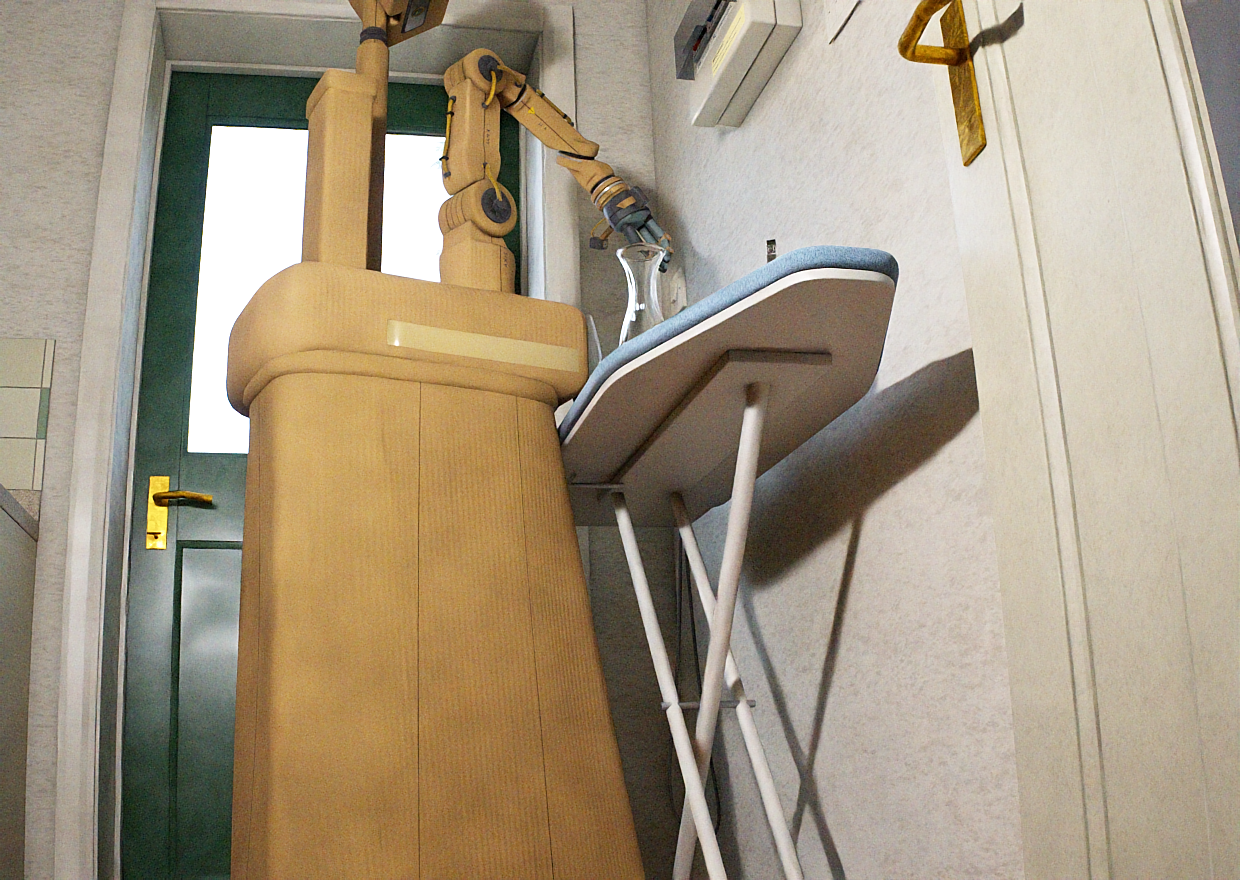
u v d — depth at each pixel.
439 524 1.540
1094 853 0.866
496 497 1.591
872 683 1.614
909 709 1.506
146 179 2.634
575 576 1.637
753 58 1.981
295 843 1.357
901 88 1.567
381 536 1.499
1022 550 0.986
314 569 1.463
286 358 1.531
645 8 2.902
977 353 1.071
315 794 1.381
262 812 1.406
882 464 1.608
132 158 2.510
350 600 1.464
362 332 1.570
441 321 1.635
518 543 1.589
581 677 1.593
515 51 2.876
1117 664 0.866
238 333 1.648
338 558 1.476
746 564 2.116
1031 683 0.965
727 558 1.521
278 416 1.523
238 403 1.684
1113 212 0.878
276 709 1.408
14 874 2.031
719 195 2.313
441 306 1.640
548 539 1.624
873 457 1.636
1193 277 0.763
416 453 1.554
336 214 1.659
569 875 1.482
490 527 1.574
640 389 1.499
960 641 1.390
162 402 2.629
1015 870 1.246
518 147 2.984
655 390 1.505
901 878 1.501
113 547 2.375
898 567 1.553
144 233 2.651
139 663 2.473
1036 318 0.977
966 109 1.076
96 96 2.542
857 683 1.660
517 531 1.594
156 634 2.496
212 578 2.566
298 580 1.454
